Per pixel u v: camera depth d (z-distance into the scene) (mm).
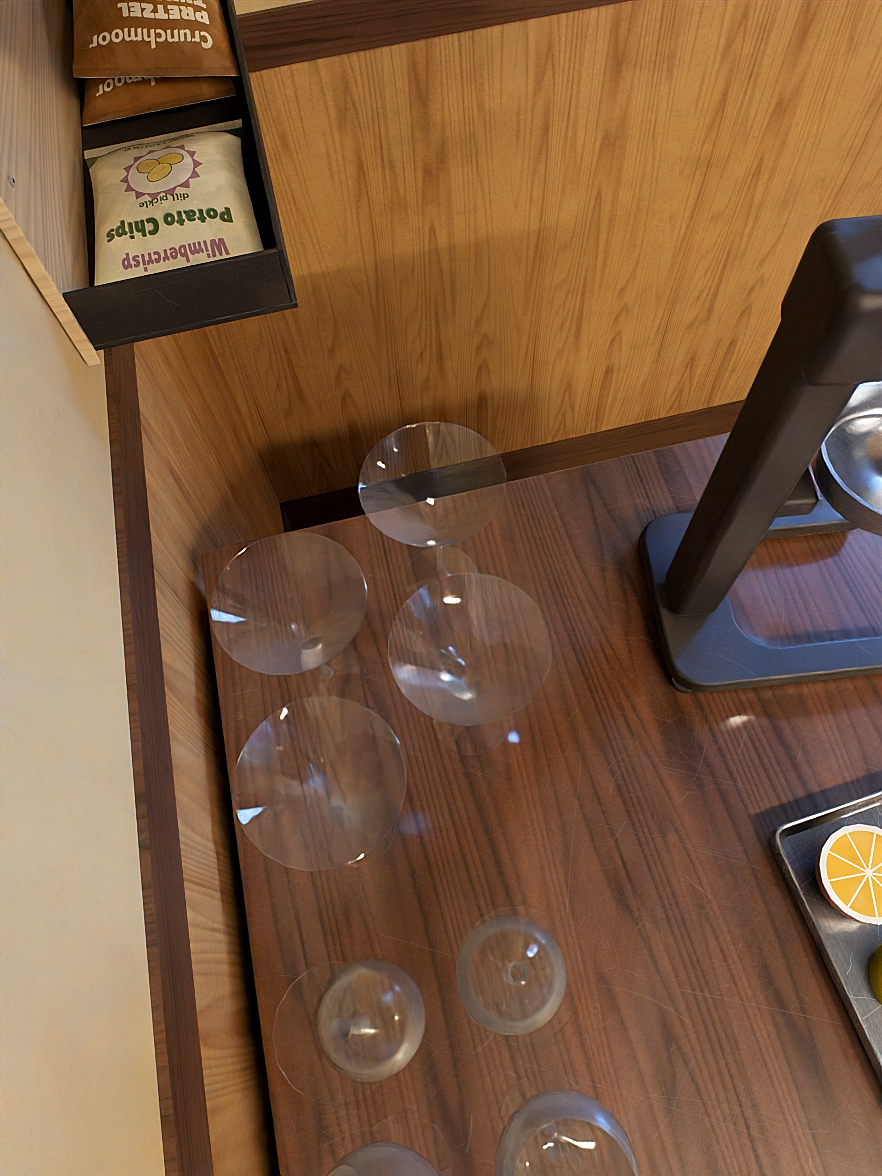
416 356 1442
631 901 630
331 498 1765
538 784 672
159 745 573
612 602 739
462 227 1216
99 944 423
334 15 906
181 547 799
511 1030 596
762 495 523
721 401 1794
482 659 722
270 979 618
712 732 684
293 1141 572
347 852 656
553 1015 599
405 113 1036
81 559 526
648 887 634
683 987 603
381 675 719
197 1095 487
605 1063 584
